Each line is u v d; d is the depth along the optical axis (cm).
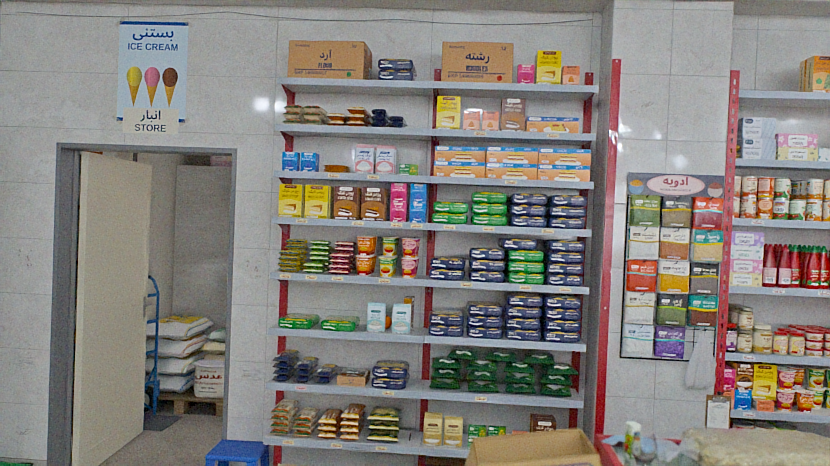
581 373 396.2
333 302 406.4
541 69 364.7
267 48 406.7
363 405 396.2
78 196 438.1
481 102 397.7
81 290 439.9
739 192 359.1
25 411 422.2
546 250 383.6
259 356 410.4
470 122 368.7
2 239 421.2
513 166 366.2
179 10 410.2
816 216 355.4
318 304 407.1
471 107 398.2
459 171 368.5
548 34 394.1
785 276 356.3
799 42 383.7
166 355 615.7
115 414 495.0
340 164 404.5
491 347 399.8
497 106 397.0
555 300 365.9
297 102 405.8
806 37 383.4
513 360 371.2
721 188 354.7
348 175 371.8
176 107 411.0
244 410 411.7
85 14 414.6
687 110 357.0
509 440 229.7
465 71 368.1
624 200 360.2
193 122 410.8
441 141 399.8
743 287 357.3
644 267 353.6
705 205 350.5
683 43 356.5
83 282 439.8
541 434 229.2
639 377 361.3
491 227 366.4
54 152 417.7
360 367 406.0
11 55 418.6
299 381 377.8
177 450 508.5
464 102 398.4
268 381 380.5
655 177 357.1
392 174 372.2
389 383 373.5
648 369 360.9
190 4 409.7
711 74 355.7
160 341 616.3
